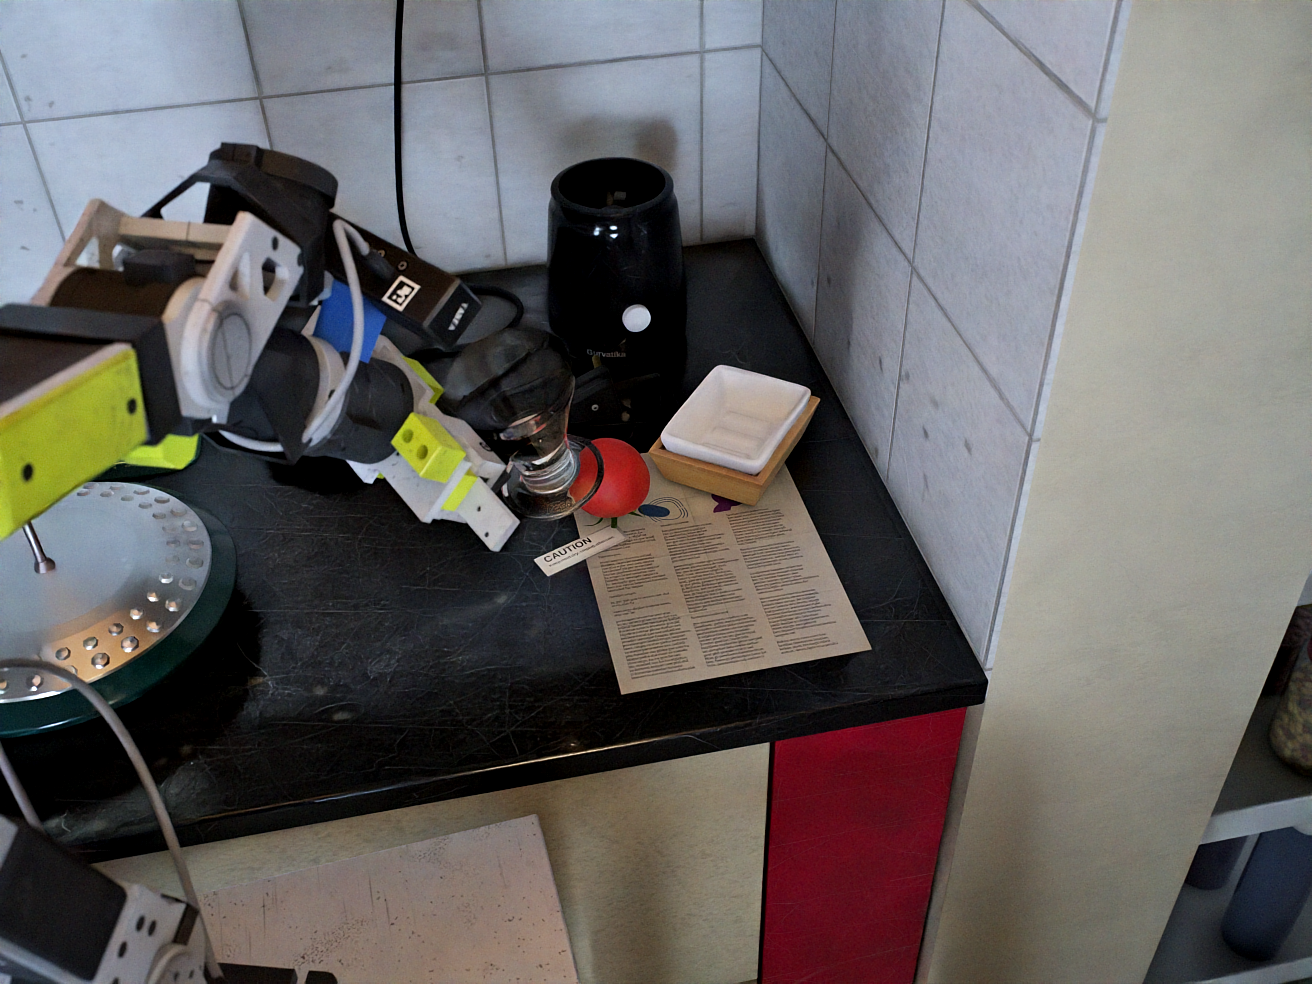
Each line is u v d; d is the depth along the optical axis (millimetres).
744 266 1331
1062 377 763
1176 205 703
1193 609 923
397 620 967
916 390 972
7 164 1175
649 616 964
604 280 1137
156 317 530
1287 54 659
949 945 1150
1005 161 770
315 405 664
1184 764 1045
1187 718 1005
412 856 806
